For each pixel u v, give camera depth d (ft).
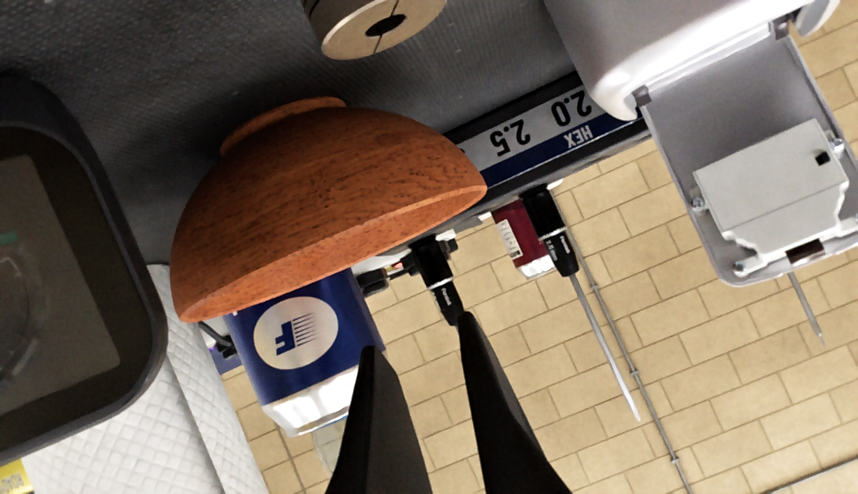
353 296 1.236
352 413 0.496
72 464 1.318
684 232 16.520
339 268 1.137
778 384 16.258
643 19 0.835
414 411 17.355
